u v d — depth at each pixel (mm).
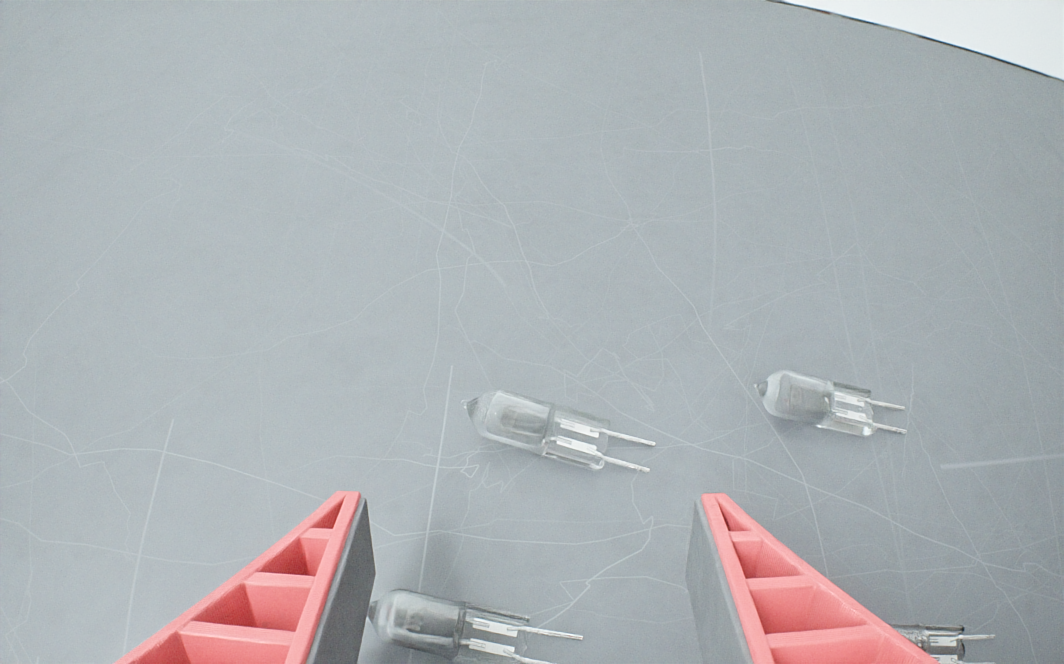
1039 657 150
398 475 172
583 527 168
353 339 192
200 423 176
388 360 189
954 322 206
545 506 170
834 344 199
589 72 259
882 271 215
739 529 128
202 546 159
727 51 273
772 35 282
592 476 175
